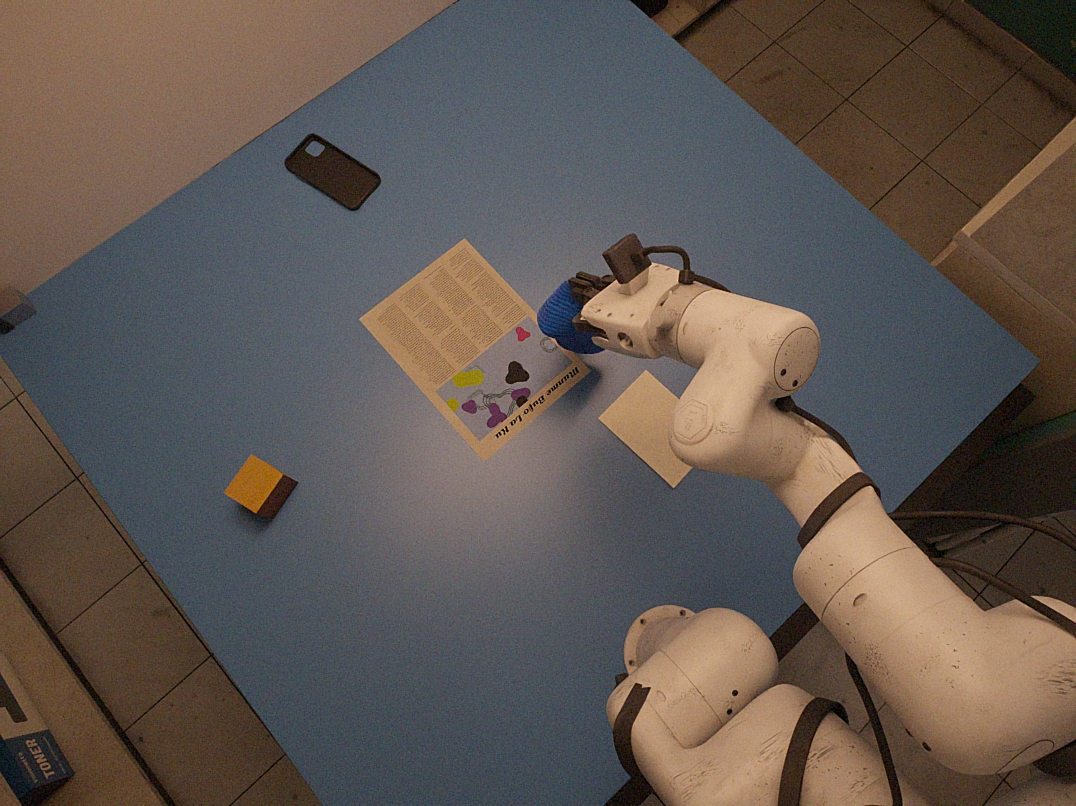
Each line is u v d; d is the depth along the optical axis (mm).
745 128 1199
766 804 555
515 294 1109
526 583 986
